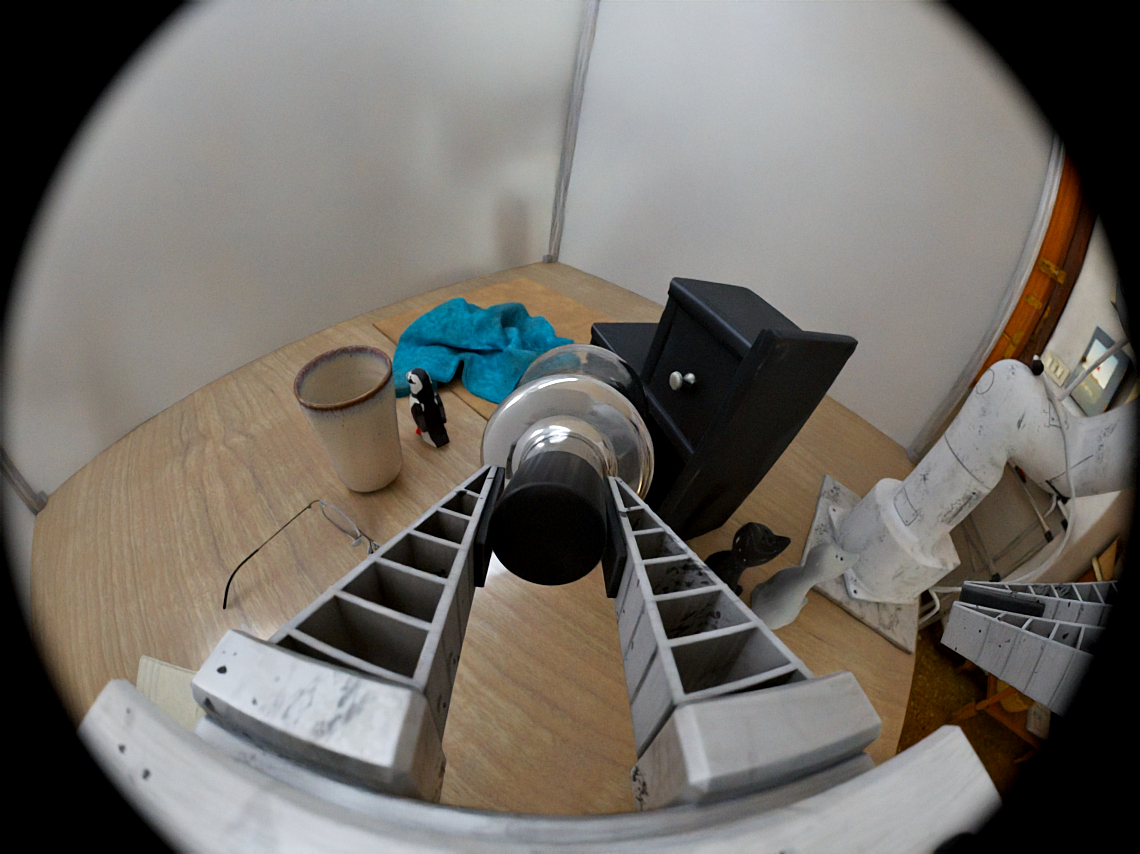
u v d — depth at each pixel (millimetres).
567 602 288
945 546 265
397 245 562
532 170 681
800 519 384
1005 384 165
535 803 168
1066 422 119
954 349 404
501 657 247
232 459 323
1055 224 389
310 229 424
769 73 382
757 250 585
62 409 182
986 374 190
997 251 275
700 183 584
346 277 520
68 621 106
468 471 374
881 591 290
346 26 246
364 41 282
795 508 396
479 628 261
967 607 54
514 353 450
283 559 263
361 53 294
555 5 415
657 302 780
